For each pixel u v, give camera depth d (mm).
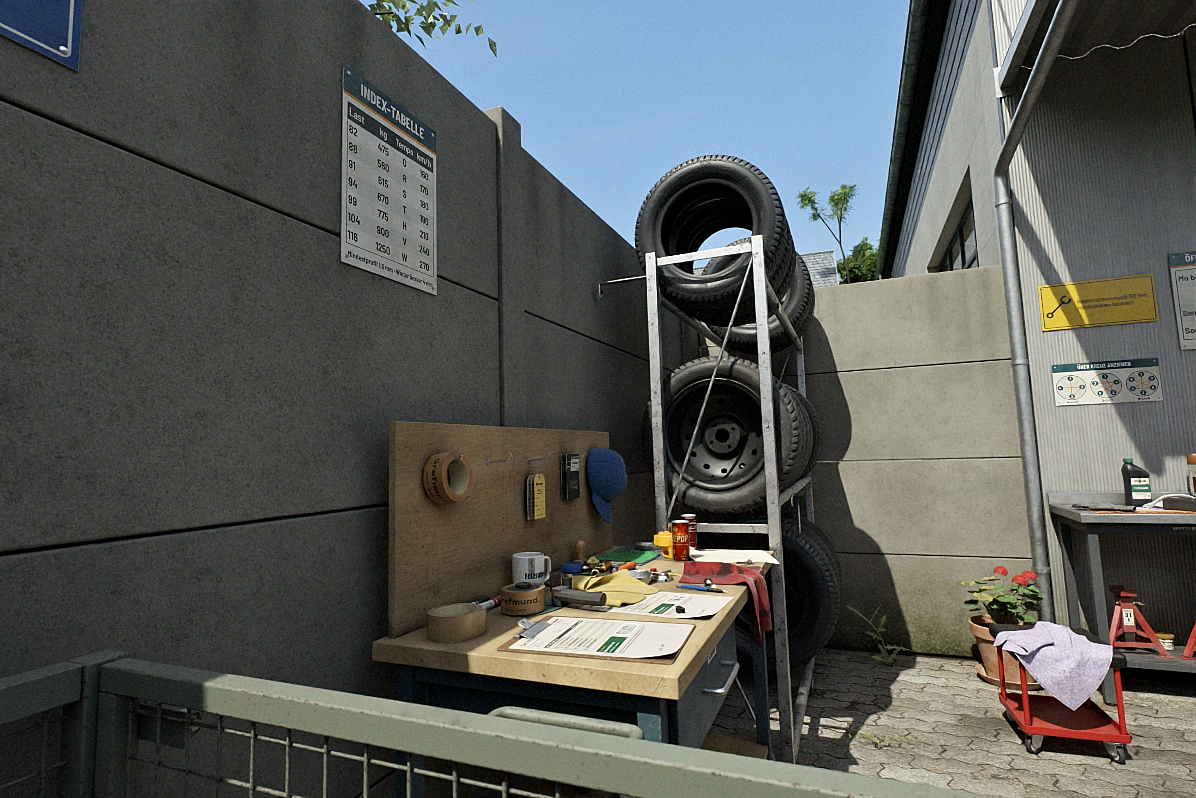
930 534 3453
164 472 873
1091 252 3244
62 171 783
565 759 473
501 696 1120
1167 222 3131
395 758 1254
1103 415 3167
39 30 767
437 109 1541
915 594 3458
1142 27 3114
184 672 670
